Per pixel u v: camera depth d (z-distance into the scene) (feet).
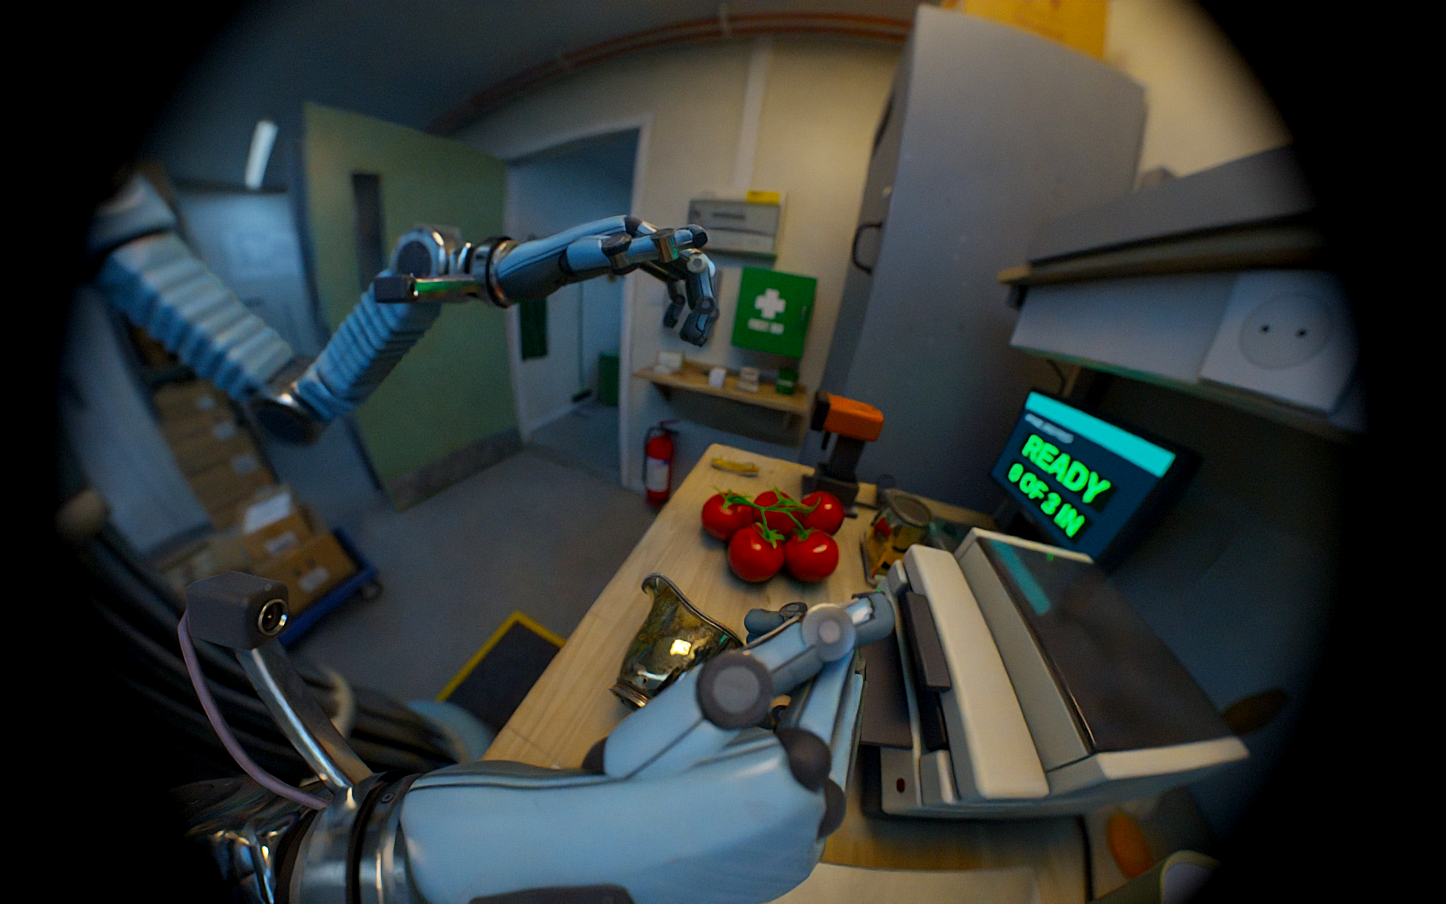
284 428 0.554
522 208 4.981
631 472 5.852
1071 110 0.548
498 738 0.421
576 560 4.180
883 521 1.007
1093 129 0.539
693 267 0.643
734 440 4.854
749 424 4.654
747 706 0.211
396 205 2.511
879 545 1.007
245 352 0.392
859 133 2.438
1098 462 0.621
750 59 2.275
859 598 0.301
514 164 3.828
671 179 3.340
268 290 3.732
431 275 0.552
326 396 0.609
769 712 0.388
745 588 0.951
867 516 1.410
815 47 2.005
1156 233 0.265
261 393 0.455
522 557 3.983
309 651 1.654
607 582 3.940
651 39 2.201
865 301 1.520
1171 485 0.364
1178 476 0.348
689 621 0.592
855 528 1.312
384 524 3.679
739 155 2.908
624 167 6.482
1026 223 0.929
